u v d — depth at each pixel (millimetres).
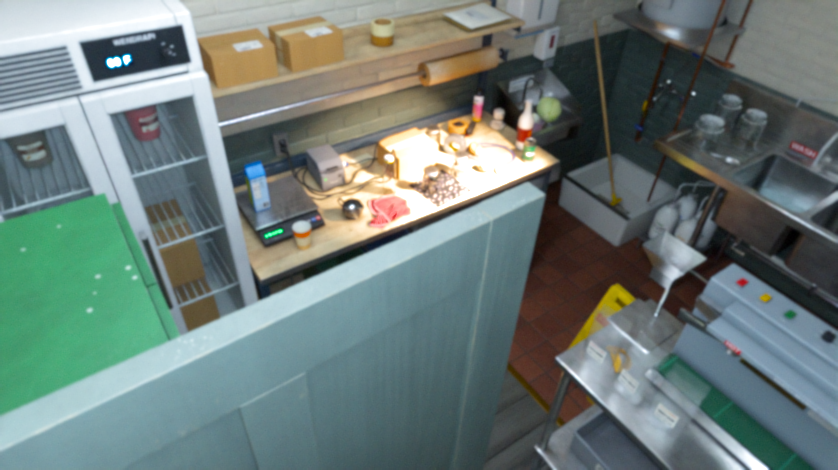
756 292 1760
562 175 4100
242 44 2204
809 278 2854
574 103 3522
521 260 927
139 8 1608
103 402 559
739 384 1855
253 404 707
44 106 1511
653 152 4112
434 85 3173
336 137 2983
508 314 1011
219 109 2523
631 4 3774
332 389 819
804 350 1612
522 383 3025
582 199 4011
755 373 1659
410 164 2834
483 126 3300
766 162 3239
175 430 646
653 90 3859
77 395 562
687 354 1995
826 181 3055
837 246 2643
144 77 1636
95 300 987
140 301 990
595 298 3531
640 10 3399
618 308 2753
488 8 2916
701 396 1891
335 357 779
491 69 3361
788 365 1612
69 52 1493
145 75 1634
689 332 1953
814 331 1649
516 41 3351
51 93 1519
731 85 3409
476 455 1332
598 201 3882
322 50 2354
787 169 3203
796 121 3175
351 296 706
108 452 601
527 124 3011
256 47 2189
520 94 3600
